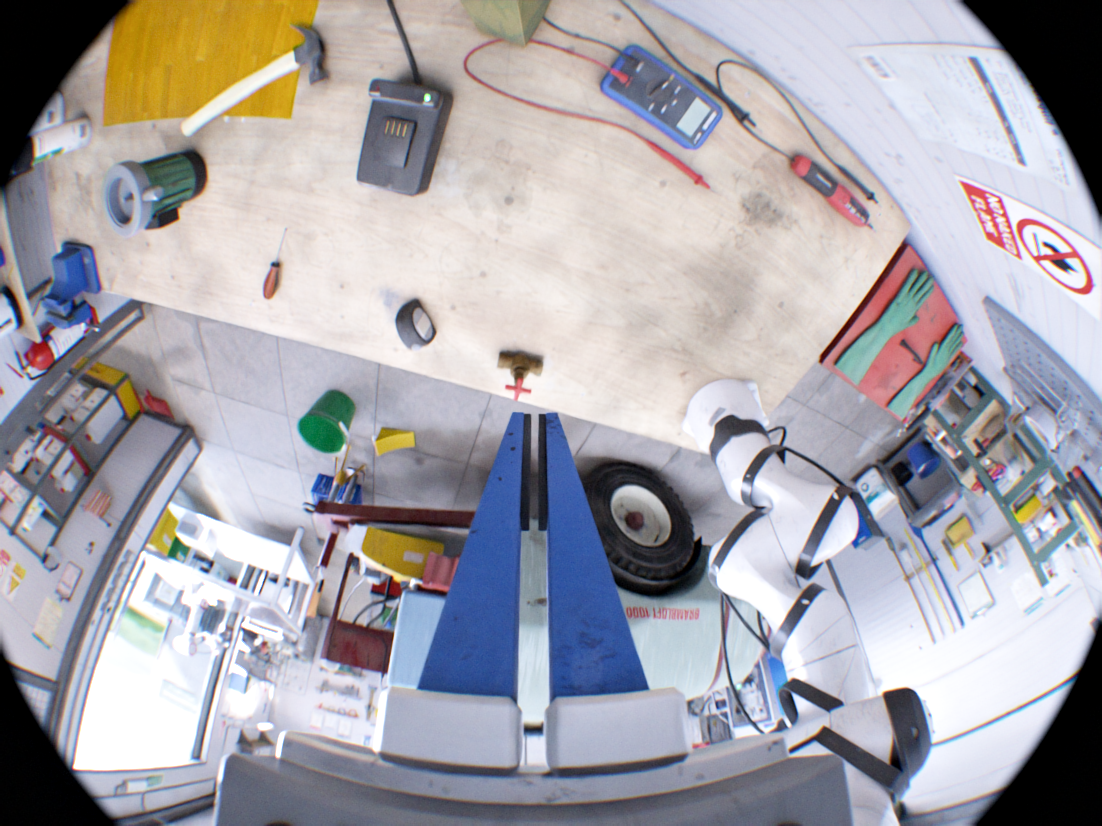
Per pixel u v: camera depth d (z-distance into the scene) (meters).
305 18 0.232
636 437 2.084
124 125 0.230
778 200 0.435
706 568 1.839
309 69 0.290
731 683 0.456
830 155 0.369
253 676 2.790
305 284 0.523
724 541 0.510
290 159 0.378
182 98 0.250
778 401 0.720
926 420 1.561
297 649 3.664
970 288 0.396
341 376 1.744
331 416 1.652
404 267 0.520
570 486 0.078
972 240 0.266
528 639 1.263
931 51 0.078
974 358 0.736
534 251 0.513
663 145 0.399
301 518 2.772
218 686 2.319
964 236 0.280
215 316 0.540
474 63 0.322
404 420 1.968
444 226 0.480
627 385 0.690
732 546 0.496
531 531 1.652
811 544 0.411
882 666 1.857
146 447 1.707
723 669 1.561
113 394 1.463
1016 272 0.207
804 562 0.416
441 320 0.589
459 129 0.385
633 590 1.712
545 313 0.585
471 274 0.535
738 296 0.556
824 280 0.519
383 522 1.844
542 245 0.506
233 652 2.719
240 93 0.273
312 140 0.365
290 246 0.473
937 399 0.764
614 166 0.424
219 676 2.401
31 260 0.397
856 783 0.148
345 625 1.706
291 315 0.560
